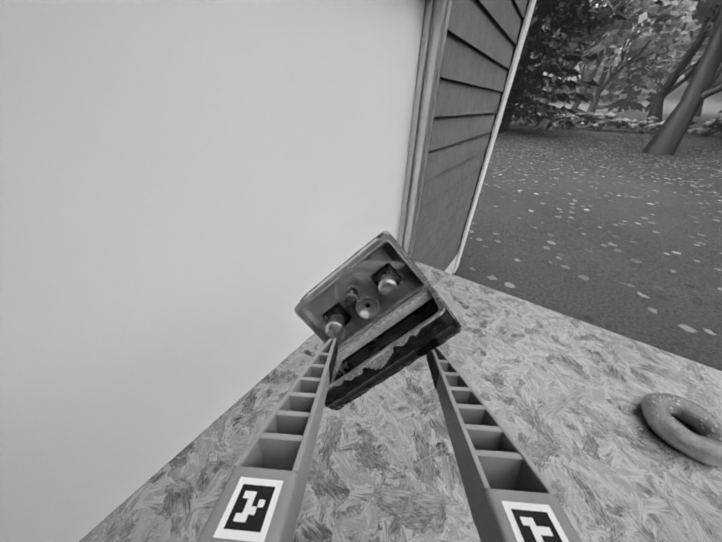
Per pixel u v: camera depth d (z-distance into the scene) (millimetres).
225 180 282
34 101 164
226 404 406
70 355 224
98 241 213
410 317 184
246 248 336
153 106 212
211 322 331
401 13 427
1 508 221
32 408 215
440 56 513
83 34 171
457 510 313
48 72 165
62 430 238
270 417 107
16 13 149
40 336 204
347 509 313
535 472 87
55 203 187
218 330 344
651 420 387
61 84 171
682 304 1822
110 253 222
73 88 175
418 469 348
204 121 246
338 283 187
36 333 202
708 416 379
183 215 260
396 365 140
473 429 104
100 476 282
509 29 1092
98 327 234
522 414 411
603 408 421
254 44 259
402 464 352
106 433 271
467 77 878
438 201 1116
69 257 202
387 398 432
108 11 176
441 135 871
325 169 406
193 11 212
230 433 383
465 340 540
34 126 168
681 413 393
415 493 326
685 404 394
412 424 397
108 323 239
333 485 332
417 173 633
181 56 216
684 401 397
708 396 440
